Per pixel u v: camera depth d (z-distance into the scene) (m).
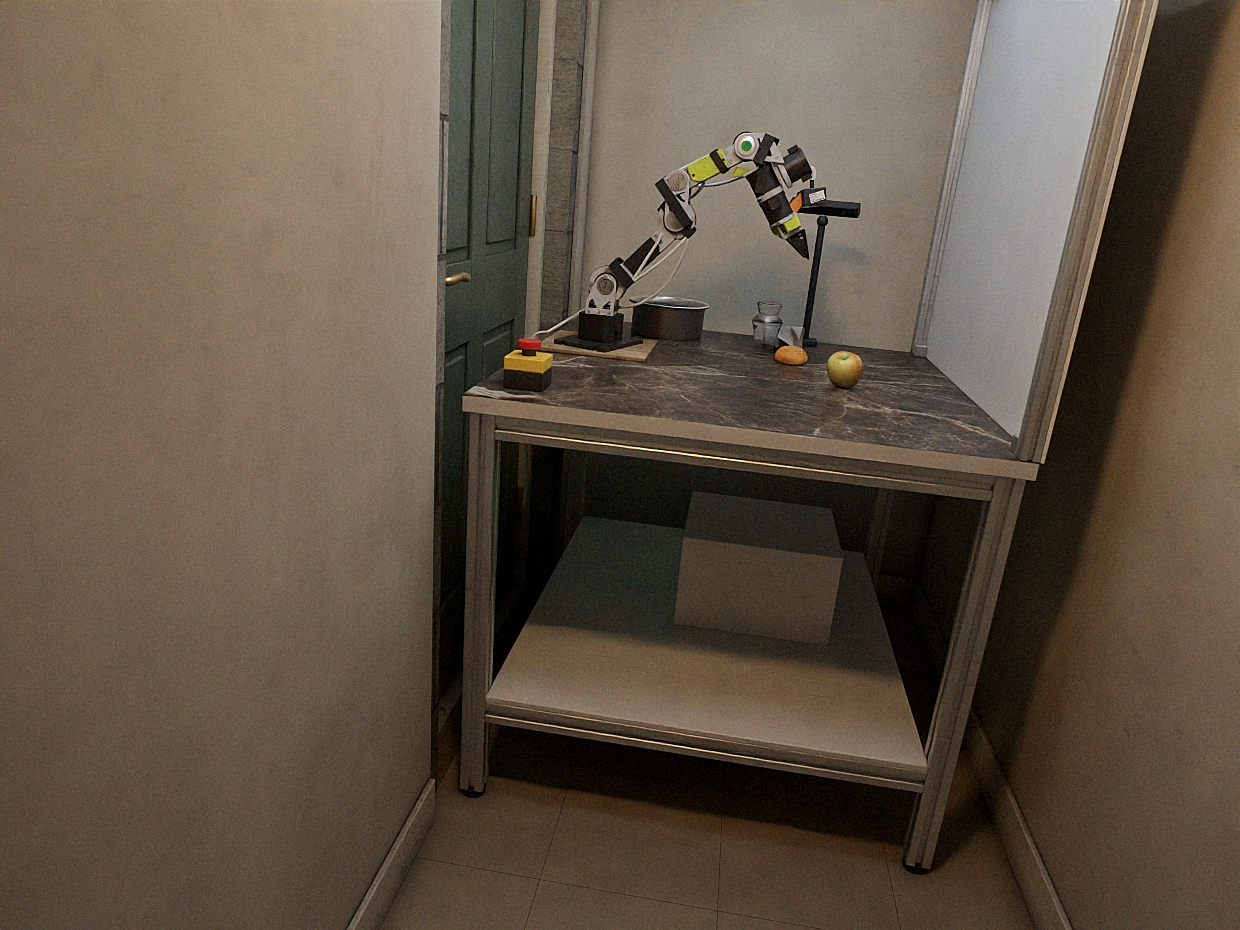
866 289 2.306
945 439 1.348
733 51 2.176
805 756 1.478
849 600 2.040
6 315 0.518
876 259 2.280
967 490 1.298
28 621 0.565
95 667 0.634
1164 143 1.333
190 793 0.778
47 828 0.604
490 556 1.452
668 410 1.374
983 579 1.337
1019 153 1.549
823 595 1.785
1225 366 1.096
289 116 0.804
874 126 2.183
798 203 1.705
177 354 0.684
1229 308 1.103
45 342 0.550
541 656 1.682
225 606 0.799
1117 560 1.322
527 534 2.435
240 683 0.842
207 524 0.754
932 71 2.127
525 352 1.424
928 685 2.135
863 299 2.315
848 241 2.276
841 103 2.177
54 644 0.590
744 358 1.878
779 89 2.188
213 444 0.749
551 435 1.378
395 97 1.032
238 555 0.811
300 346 0.879
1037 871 1.440
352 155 0.941
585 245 2.375
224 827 0.845
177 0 0.633
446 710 1.869
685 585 1.824
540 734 1.813
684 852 1.523
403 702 1.334
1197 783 1.045
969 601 1.351
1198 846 1.027
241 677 0.843
